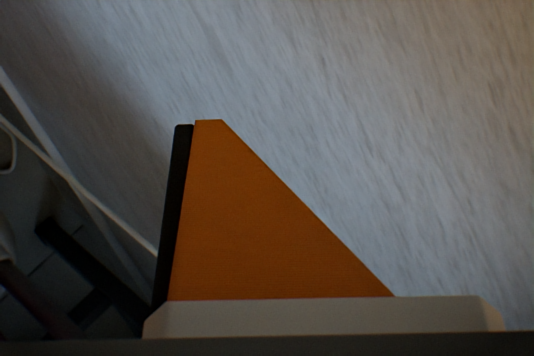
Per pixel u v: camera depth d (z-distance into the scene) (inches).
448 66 27.29
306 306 3.46
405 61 28.76
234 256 4.01
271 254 4.01
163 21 40.42
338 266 3.93
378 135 33.17
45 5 50.78
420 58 28.06
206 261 3.98
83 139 64.24
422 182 33.11
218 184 4.53
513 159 28.04
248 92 38.88
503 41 24.72
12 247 70.39
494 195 30.18
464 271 35.36
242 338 2.72
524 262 31.64
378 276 41.92
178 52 41.51
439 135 30.19
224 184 4.53
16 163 76.79
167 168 54.42
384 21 28.14
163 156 53.43
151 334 3.42
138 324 72.99
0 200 77.12
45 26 53.32
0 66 67.60
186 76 42.72
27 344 2.72
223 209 4.33
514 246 31.41
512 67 25.17
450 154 30.47
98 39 48.16
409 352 2.66
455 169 30.87
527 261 31.45
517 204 29.54
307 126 36.92
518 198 29.26
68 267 83.03
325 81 33.36
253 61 36.56
